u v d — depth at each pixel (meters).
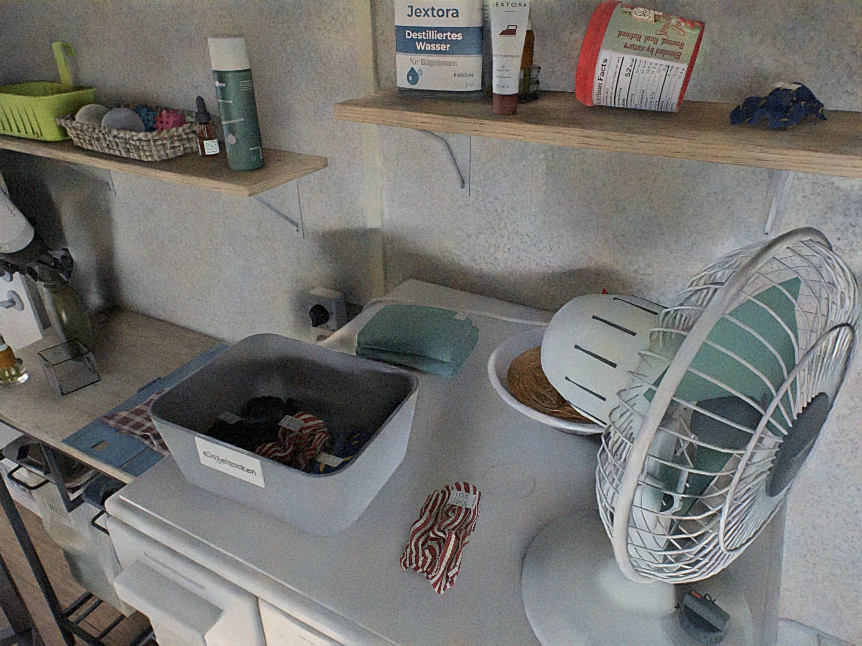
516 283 1.033
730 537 0.356
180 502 0.616
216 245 1.370
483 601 0.516
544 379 0.716
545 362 0.443
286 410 0.714
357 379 0.687
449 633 0.492
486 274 1.054
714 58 0.759
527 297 1.034
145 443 1.160
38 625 1.841
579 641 0.460
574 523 0.555
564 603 0.484
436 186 1.028
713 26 0.745
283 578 0.538
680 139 0.613
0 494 1.492
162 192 1.382
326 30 1.004
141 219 1.462
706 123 0.670
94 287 1.697
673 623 0.463
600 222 0.917
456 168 0.958
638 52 0.665
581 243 0.946
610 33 0.671
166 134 1.064
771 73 0.737
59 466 1.568
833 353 0.351
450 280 1.097
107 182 1.453
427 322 0.858
